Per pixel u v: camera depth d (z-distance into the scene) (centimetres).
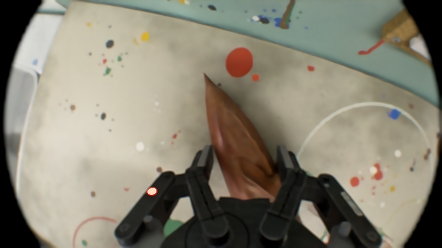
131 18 21.2
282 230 8.2
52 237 21.0
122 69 21.0
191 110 20.0
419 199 17.2
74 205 20.8
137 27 21.1
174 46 20.5
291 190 10.9
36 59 28.0
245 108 19.5
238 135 16.5
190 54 20.3
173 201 13.8
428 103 17.6
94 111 21.1
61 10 27.8
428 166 17.3
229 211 10.5
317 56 19.8
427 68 13.2
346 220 9.2
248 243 8.6
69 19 22.1
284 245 8.3
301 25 15.6
